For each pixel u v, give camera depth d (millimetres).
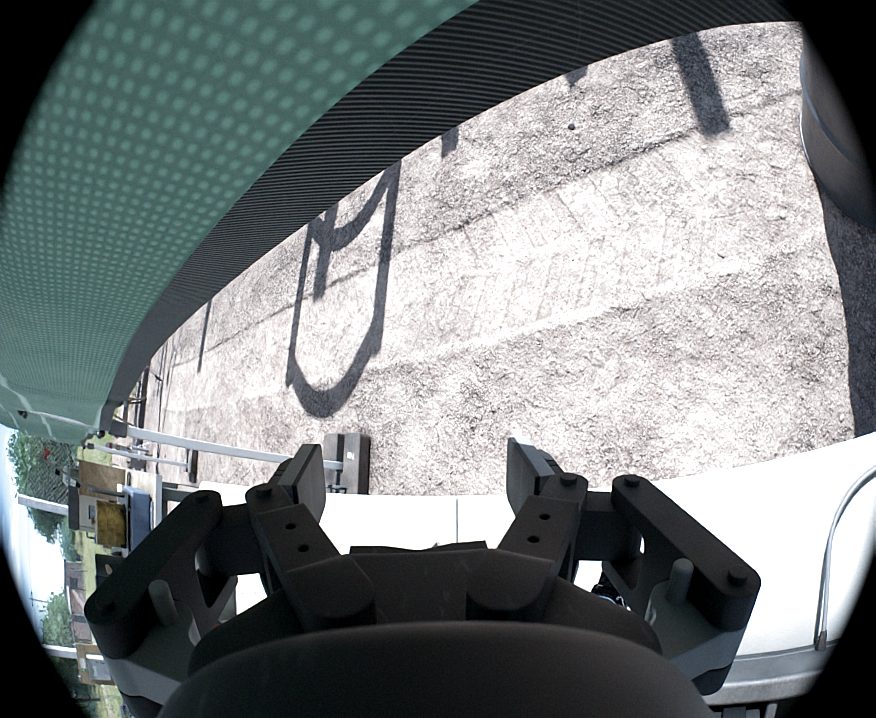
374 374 1725
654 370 1024
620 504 103
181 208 124
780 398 775
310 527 82
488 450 1319
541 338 1268
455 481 1376
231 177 114
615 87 1214
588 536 107
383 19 72
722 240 934
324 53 79
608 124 1220
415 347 1602
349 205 2102
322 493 148
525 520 84
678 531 81
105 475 1652
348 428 1774
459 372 1448
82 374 318
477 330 1430
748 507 275
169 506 3495
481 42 79
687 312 983
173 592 70
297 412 2061
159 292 191
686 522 84
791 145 787
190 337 3670
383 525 543
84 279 155
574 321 1206
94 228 118
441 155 1716
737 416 850
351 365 1834
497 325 1382
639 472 1002
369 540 554
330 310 2021
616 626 59
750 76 877
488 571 64
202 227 139
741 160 903
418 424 1525
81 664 3219
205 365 3180
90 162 84
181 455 3349
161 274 171
